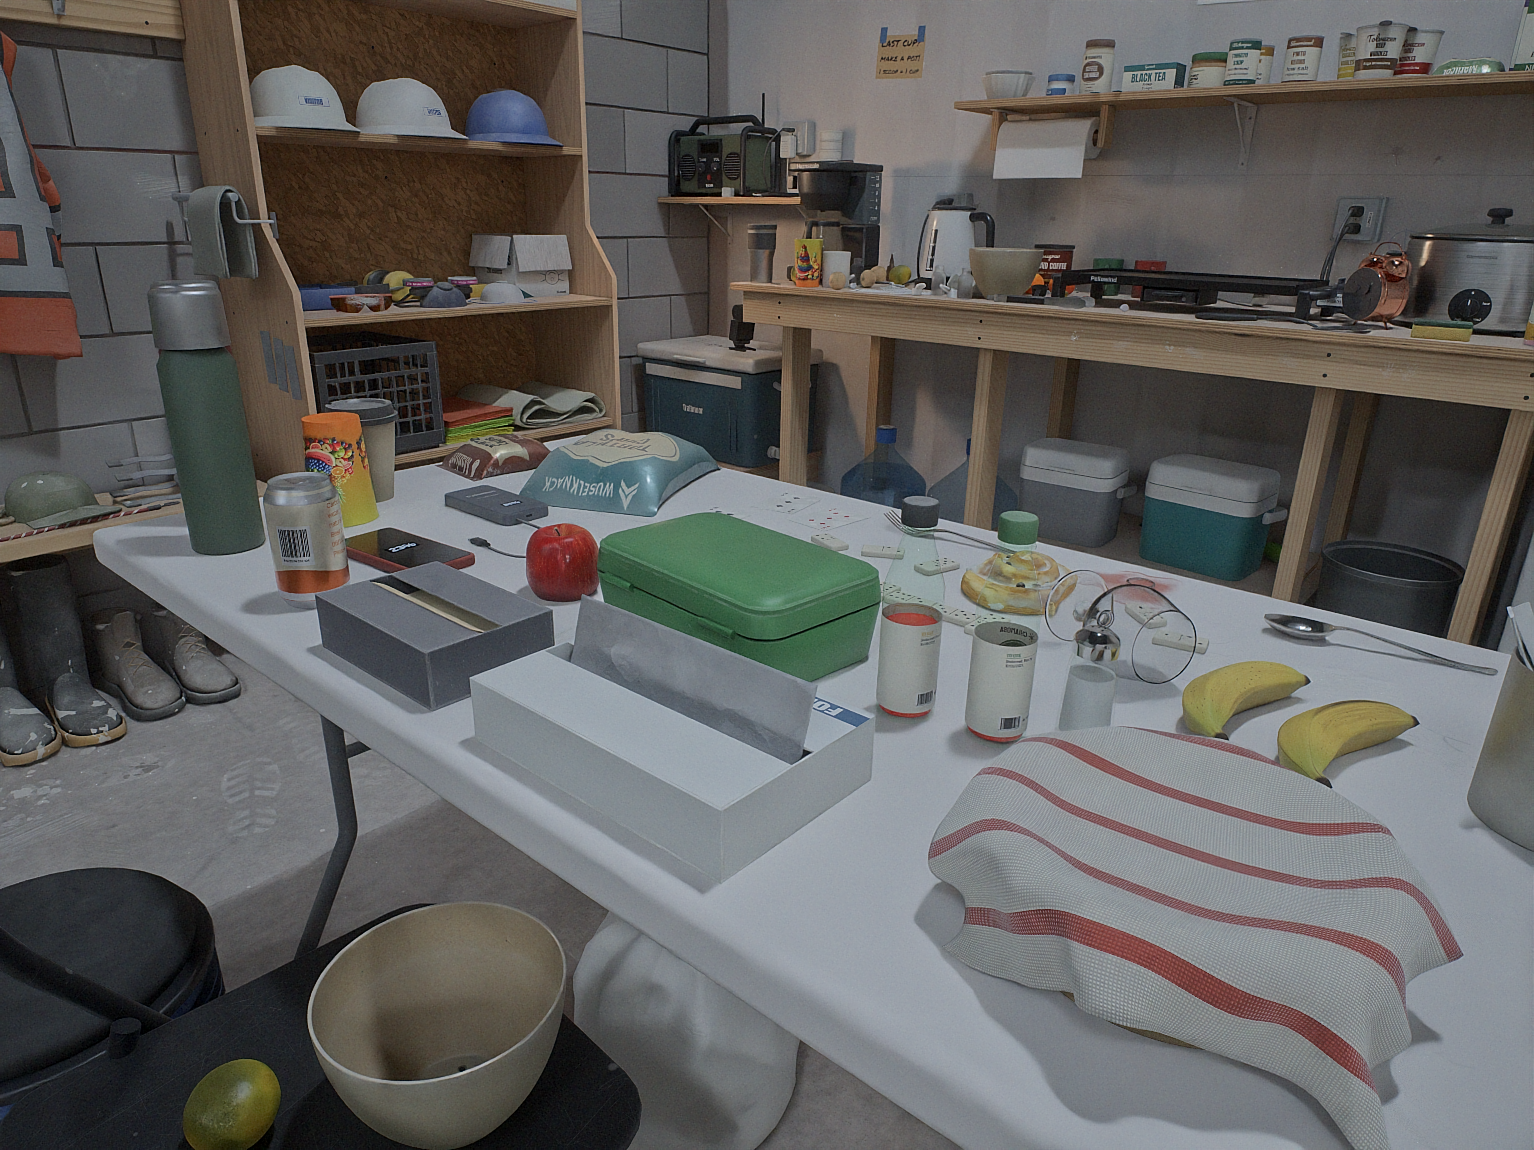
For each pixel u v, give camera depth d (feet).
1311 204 7.773
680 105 11.161
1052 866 1.542
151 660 7.583
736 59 11.046
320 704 2.674
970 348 10.072
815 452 11.535
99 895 3.380
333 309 8.019
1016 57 8.999
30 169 6.508
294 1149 2.337
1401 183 7.351
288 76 7.233
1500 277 6.061
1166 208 8.492
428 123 7.991
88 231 7.214
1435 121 7.119
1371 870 1.536
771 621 2.467
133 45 7.137
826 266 8.869
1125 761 1.875
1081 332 7.296
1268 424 8.403
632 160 10.840
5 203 6.387
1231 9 7.782
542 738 2.140
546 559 3.095
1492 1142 1.346
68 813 6.139
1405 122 7.238
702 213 11.824
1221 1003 1.339
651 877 1.874
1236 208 8.134
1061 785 1.803
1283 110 7.731
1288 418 8.287
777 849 1.958
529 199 9.877
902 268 9.246
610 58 10.292
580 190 9.355
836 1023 1.586
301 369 7.398
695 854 1.881
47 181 6.857
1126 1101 1.407
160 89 7.334
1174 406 8.882
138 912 3.305
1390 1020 1.373
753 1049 3.792
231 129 7.164
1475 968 1.668
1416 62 6.833
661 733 2.056
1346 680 2.720
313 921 4.330
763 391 10.464
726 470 4.815
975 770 2.250
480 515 3.996
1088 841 1.662
